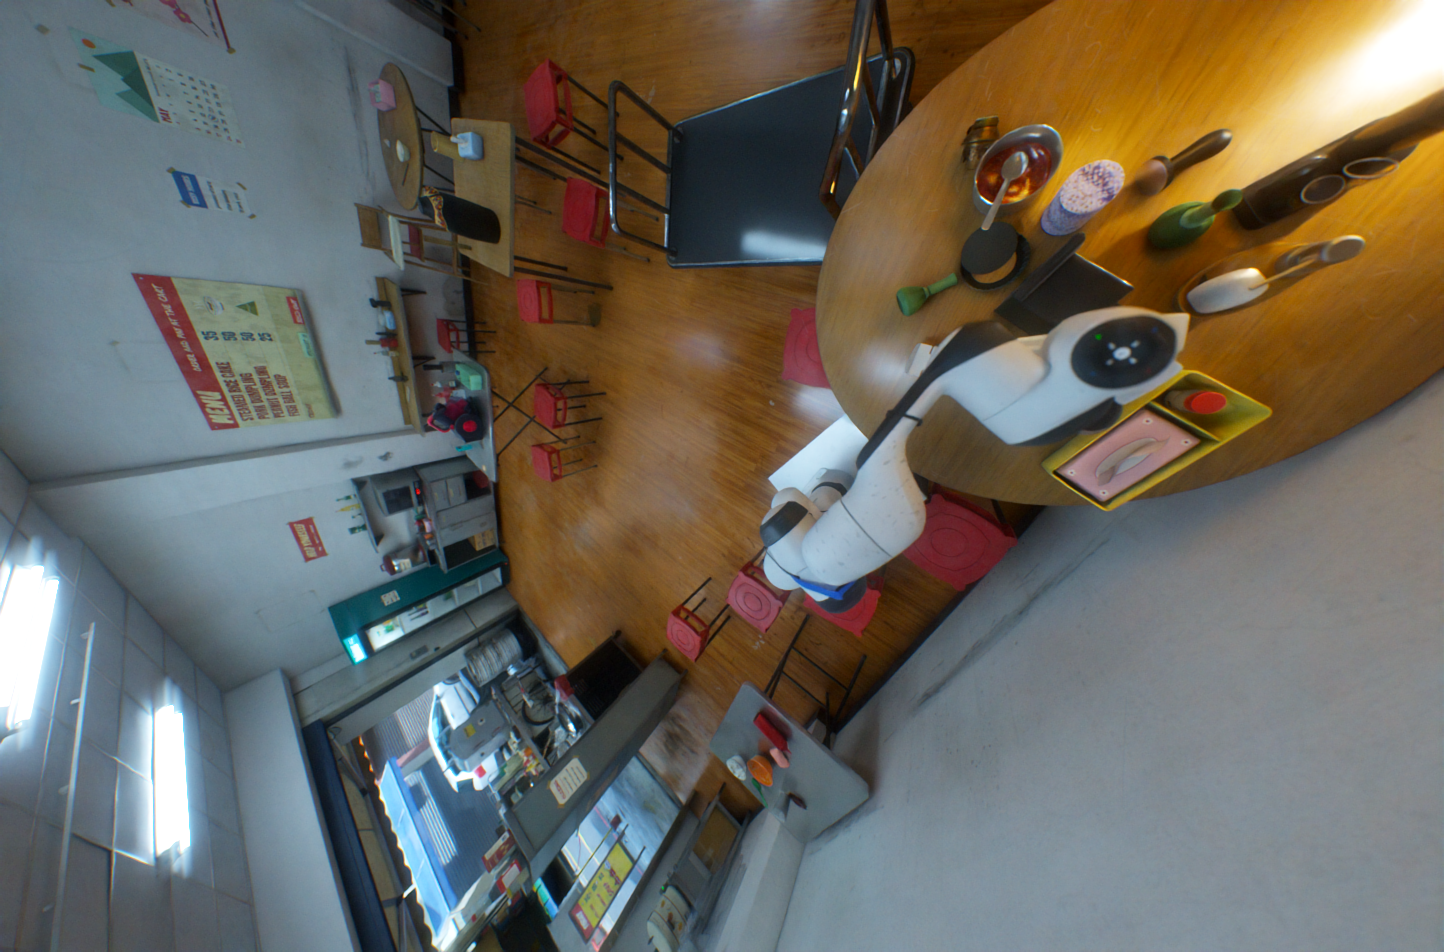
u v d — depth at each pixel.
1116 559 0.798
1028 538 1.230
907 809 1.035
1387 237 0.419
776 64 1.427
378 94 2.052
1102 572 0.818
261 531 3.145
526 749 4.484
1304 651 0.424
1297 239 0.459
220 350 2.490
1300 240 0.458
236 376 2.609
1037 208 0.605
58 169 1.770
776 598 1.619
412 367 3.265
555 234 2.590
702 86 1.638
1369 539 0.419
